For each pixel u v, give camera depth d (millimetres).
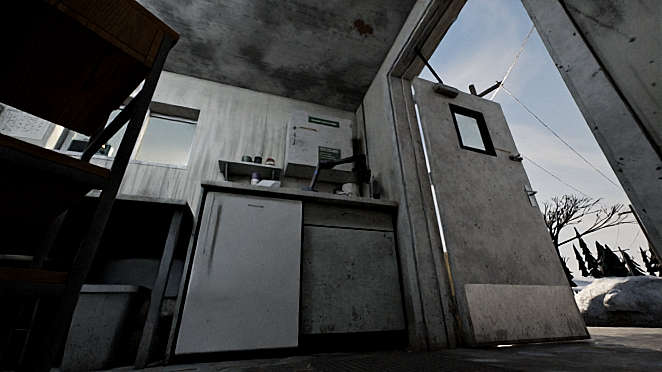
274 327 1316
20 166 486
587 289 4008
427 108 2115
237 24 2051
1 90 781
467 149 2072
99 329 1131
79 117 887
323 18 2029
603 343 1537
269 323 1317
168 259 1268
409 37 1962
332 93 2706
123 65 714
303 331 1398
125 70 728
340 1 1925
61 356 1457
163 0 1890
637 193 696
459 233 1686
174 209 1370
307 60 2353
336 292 1538
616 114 756
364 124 2640
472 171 1988
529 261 1804
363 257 1683
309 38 2170
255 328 1288
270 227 1520
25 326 1462
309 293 1488
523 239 1875
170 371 994
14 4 576
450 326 1448
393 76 2245
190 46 2203
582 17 884
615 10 802
